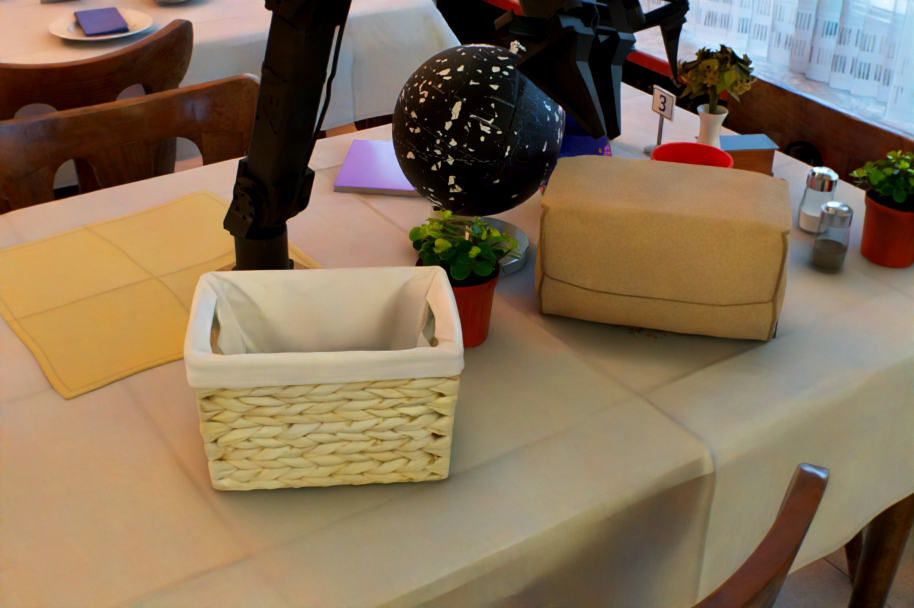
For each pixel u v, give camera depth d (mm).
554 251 1196
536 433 1097
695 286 1159
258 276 1061
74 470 1028
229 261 1381
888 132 1691
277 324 1066
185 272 1355
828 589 1971
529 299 1319
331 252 1409
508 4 3004
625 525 1044
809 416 1156
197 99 1751
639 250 1155
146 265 1368
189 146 2201
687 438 1092
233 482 1000
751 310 1175
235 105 1763
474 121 1236
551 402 1142
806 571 2010
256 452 989
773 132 1835
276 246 1282
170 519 975
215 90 1751
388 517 987
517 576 985
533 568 992
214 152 1785
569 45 861
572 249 1179
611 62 884
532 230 1474
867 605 1677
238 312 1068
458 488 1023
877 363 1219
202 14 2301
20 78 1850
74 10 2321
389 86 2411
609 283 1181
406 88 1296
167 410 1114
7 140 1585
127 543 947
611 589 1070
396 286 1071
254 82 1750
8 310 1269
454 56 1274
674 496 1067
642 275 1168
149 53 1962
